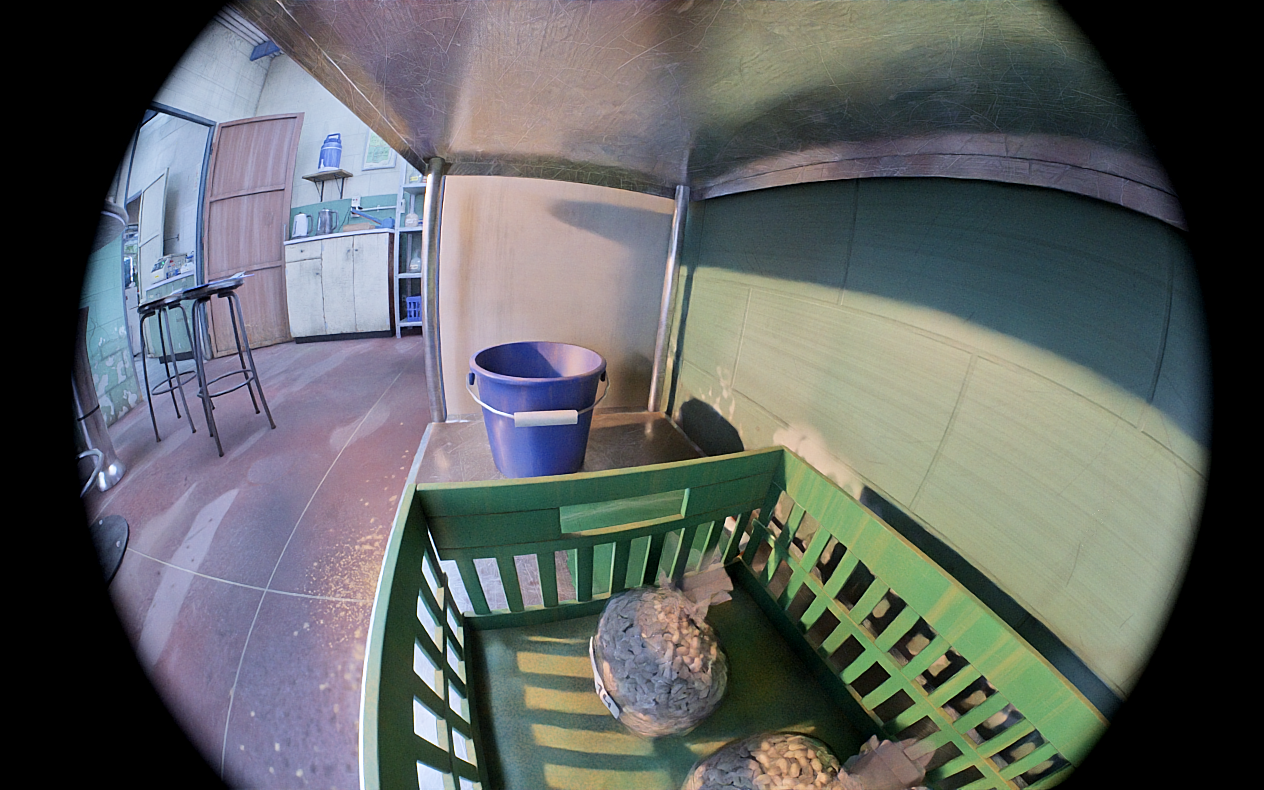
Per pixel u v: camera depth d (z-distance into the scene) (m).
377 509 0.667
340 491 0.676
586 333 0.811
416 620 0.133
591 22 0.150
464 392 0.747
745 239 0.569
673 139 0.398
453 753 0.099
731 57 0.182
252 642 0.213
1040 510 0.154
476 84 0.230
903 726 0.130
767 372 0.544
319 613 0.358
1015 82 0.058
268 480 0.589
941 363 0.270
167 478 0.318
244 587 0.292
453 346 0.697
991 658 0.092
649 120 0.341
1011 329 0.190
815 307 0.439
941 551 0.255
